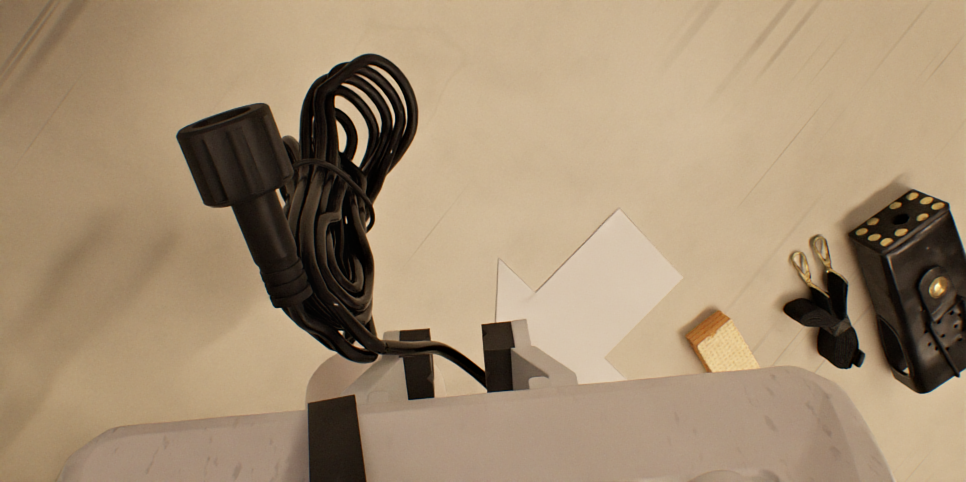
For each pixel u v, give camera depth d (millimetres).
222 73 429
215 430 228
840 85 542
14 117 408
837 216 574
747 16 506
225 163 195
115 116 421
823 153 555
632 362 563
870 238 565
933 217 556
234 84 433
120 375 463
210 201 200
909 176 582
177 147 434
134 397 469
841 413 216
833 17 524
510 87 477
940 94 567
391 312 499
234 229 456
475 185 489
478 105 475
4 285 431
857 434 209
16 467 462
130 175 432
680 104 512
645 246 535
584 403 230
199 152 196
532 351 266
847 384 627
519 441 219
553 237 515
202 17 418
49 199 424
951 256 571
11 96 405
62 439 465
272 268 210
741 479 117
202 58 424
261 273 213
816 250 573
